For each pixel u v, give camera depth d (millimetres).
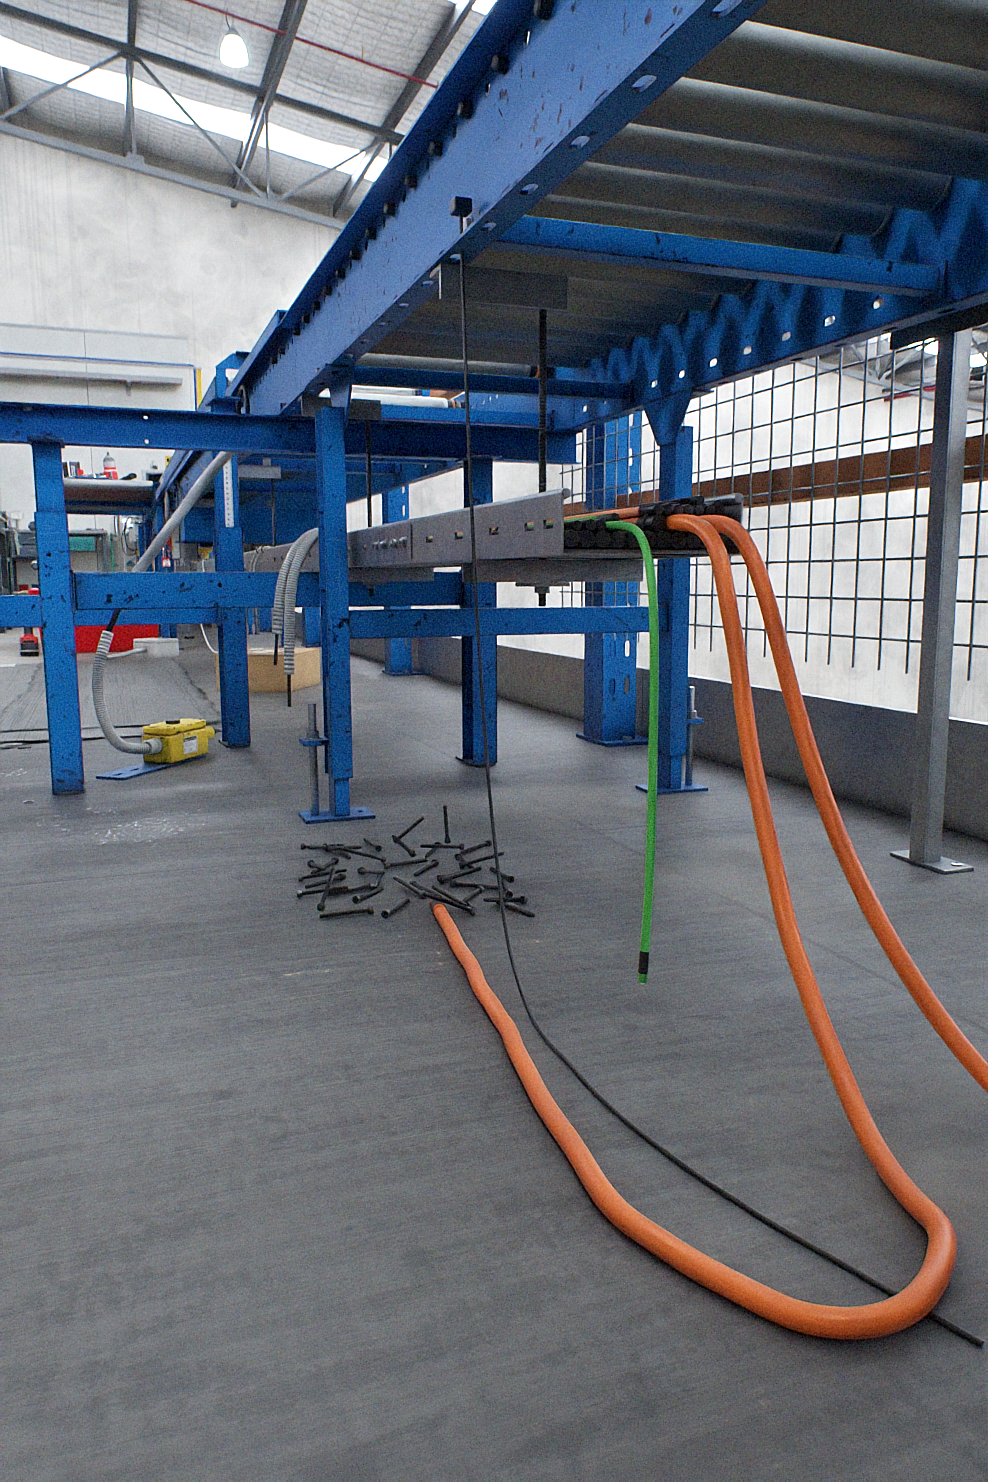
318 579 1785
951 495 1169
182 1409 429
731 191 1050
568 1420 422
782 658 759
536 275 945
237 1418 424
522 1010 824
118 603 1680
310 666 3346
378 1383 442
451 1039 773
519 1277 509
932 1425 419
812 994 665
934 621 1191
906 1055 745
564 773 1831
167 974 902
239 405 2289
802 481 1514
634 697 2155
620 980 885
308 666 3326
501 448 1922
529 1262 520
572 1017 811
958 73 825
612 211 1099
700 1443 411
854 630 1374
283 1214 560
